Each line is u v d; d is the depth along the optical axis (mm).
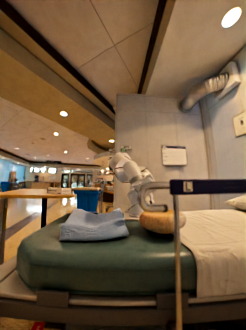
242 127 1422
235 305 306
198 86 1722
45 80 2014
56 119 3393
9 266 430
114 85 2817
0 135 5803
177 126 2200
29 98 2448
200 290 325
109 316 303
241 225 581
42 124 4773
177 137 2165
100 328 393
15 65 1675
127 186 2029
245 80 1355
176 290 277
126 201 1991
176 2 1017
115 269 341
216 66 1642
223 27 1172
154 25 1507
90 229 469
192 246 398
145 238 493
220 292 323
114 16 1495
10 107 3544
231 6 1003
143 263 350
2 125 4727
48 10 1411
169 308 309
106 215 726
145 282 333
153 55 1776
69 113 3105
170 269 339
